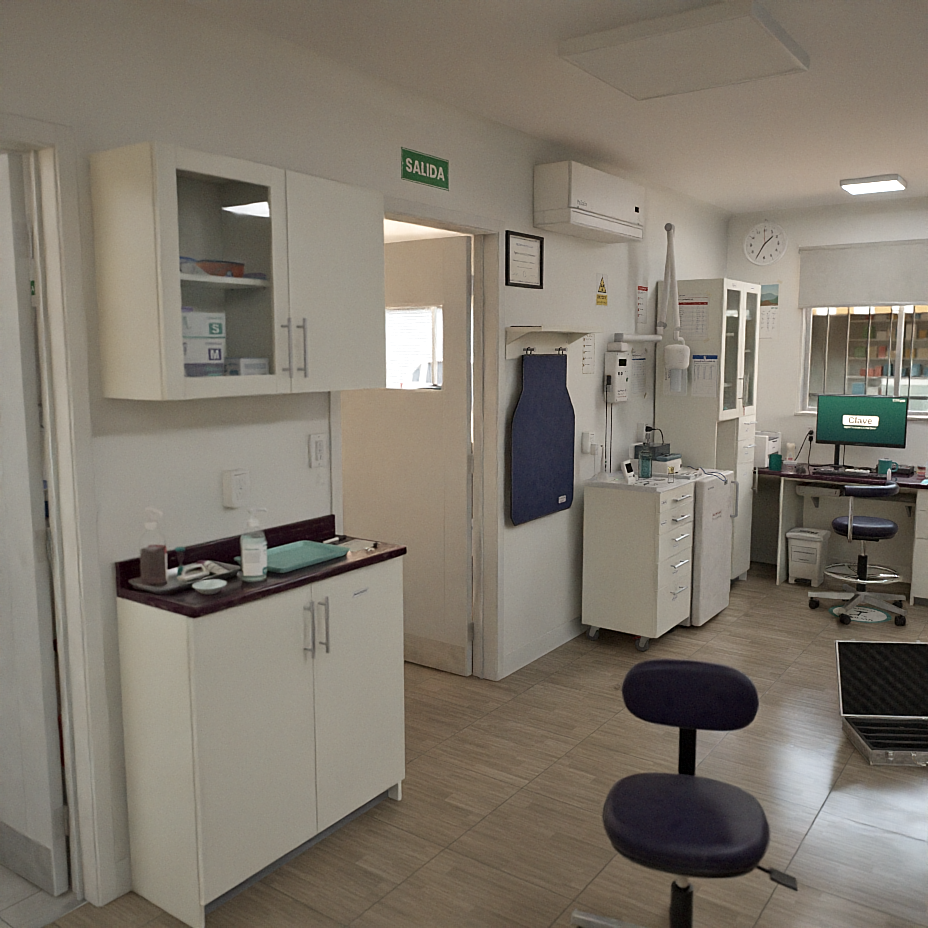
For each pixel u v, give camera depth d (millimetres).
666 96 3243
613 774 3154
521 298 3990
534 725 3563
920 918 2357
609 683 4008
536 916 2367
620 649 4460
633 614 4384
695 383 5122
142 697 2349
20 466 2307
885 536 4831
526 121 3600
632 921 2346
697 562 4689
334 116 2938
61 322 2210
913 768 3197
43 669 2363
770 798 2985
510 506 3951
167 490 2501
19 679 2425
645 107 3391
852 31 2577
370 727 2793
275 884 2509
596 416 4697
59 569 2317
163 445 2479
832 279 5768
